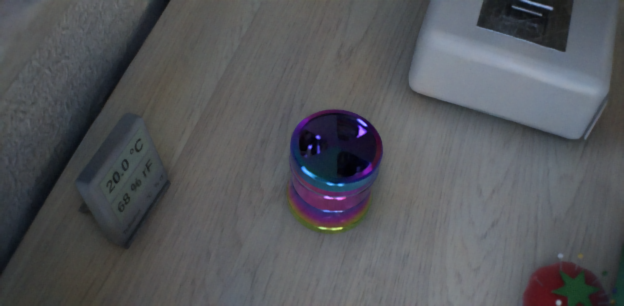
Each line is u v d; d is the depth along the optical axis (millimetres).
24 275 526
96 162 499
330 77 648
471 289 545
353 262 551
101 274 532
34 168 571
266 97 631
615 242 575
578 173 610
